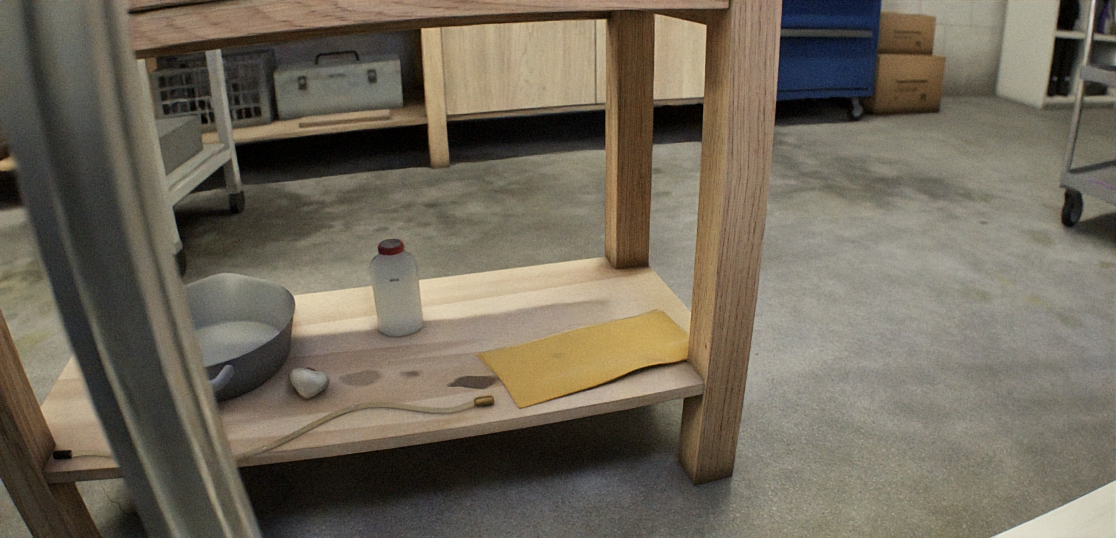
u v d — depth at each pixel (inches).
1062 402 40.43
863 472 36.41
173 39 21.71
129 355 9.82
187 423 10.17
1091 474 33.76
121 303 9.14
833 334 50.51
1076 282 56.55
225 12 21.90
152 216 9.77
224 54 93.00
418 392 33.31
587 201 78.12
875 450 38.06
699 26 92.32
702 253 32.39
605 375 34.12
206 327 38.54
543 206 76.86
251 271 62.23
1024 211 73.87
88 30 7.70
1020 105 132.84
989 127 112.80
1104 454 35.14
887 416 40.95
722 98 28.50
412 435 30.39
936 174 86.84
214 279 39.17
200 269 62.68
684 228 70.40
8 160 78.93
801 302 55.35
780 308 54.54
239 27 22.23
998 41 137.50
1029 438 37.51
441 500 35.61
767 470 37.20
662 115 116.91
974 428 39.03
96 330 9.22
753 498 35.20
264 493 35.50
